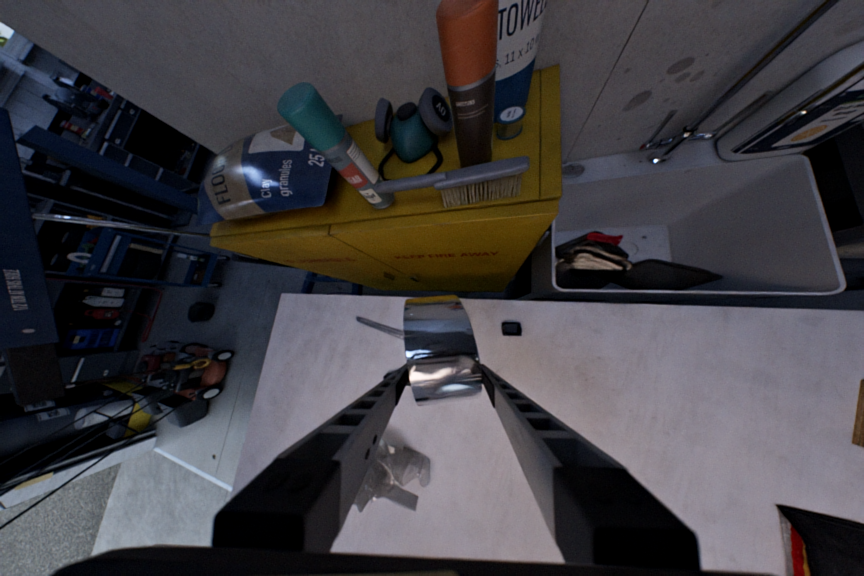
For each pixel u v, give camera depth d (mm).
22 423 1773
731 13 287
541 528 384
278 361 677
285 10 309
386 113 355
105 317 2508
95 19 331
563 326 444
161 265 2790
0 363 1846
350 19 315
